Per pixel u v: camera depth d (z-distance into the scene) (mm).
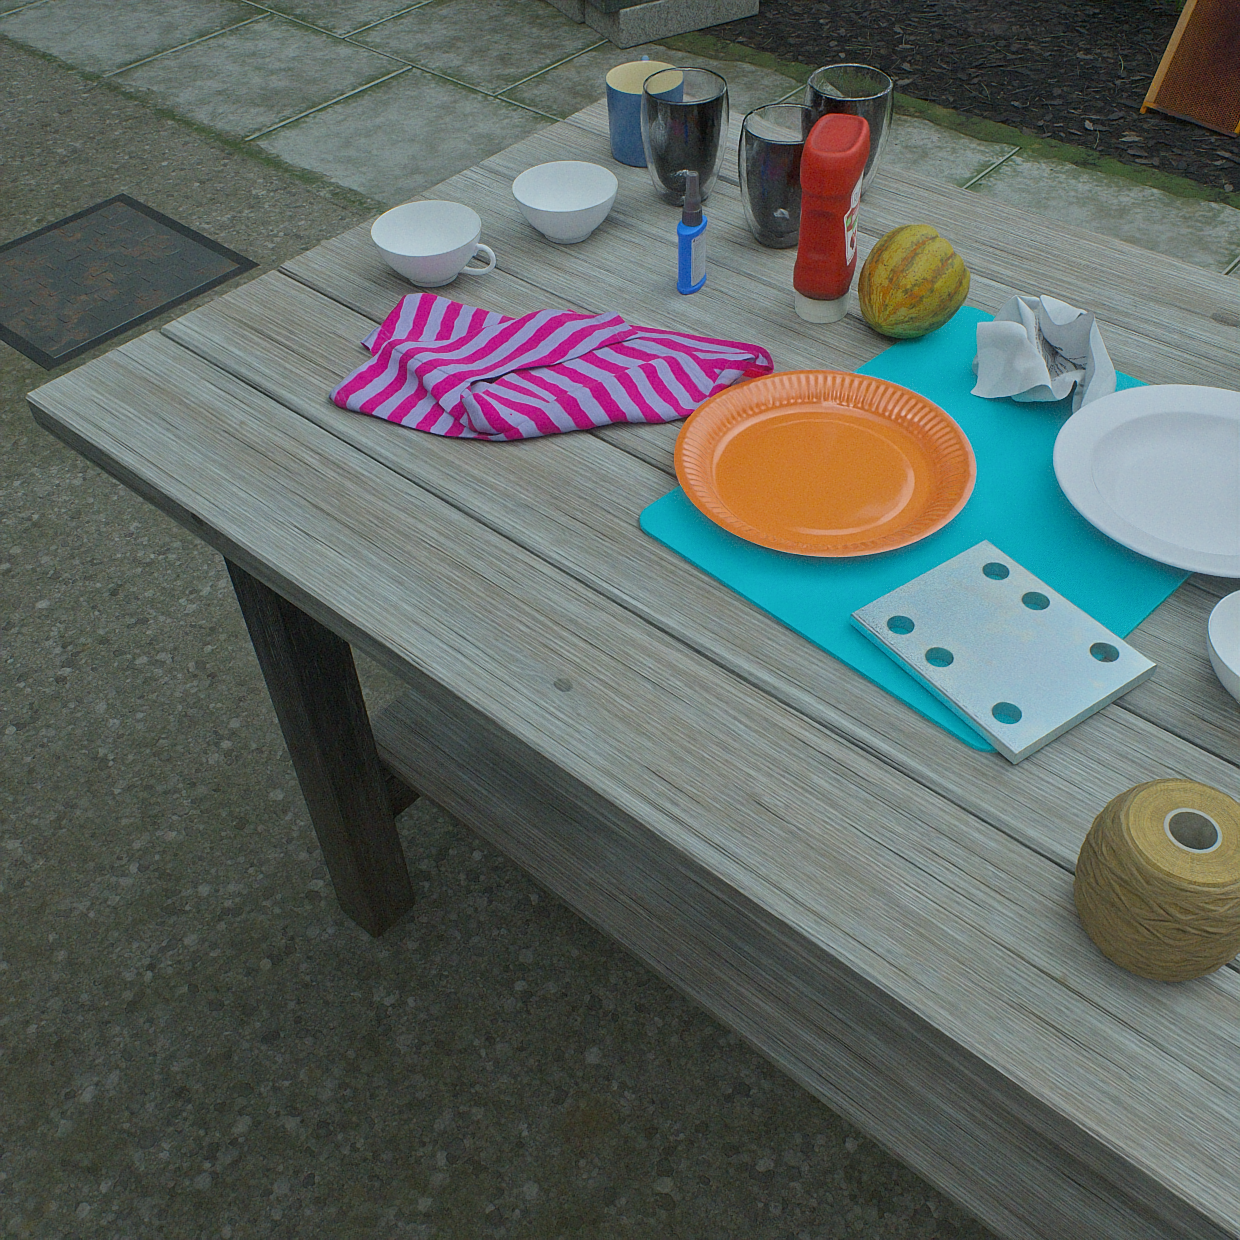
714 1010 1286
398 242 1256
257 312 1217
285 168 3110
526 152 1432
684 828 793
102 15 3806
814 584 934
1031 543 958
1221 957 679
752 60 3473
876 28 3601
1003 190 2940
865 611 896
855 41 3545
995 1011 704
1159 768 816
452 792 1480
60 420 1109
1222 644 858
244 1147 1457
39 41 3681
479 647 905
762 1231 1378
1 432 2404
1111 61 3402
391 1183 1424
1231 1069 679
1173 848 667
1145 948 681
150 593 2091
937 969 722
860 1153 1433
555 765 837
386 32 3677
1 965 1627
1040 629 880
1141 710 851
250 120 3299
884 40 3535
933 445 1028
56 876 1717
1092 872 697
